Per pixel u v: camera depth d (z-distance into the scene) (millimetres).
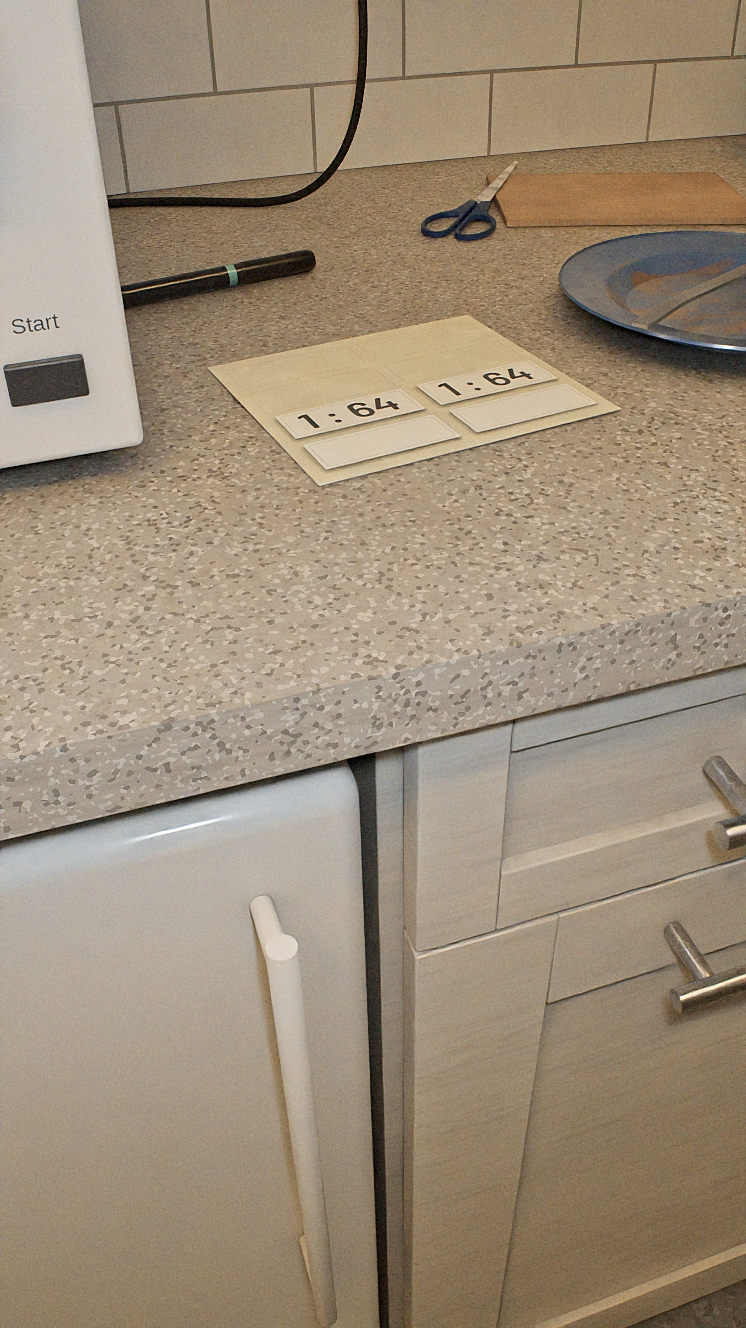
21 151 357
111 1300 576
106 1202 513
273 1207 567
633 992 567
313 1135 450
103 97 765
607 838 469
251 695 331
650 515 411
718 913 531
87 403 416
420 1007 495
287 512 418
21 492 436
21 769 314
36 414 412
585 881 477
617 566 383
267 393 505
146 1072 459
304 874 415
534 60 844
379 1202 678
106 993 420
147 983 424
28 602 373
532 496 424
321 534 405
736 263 618
